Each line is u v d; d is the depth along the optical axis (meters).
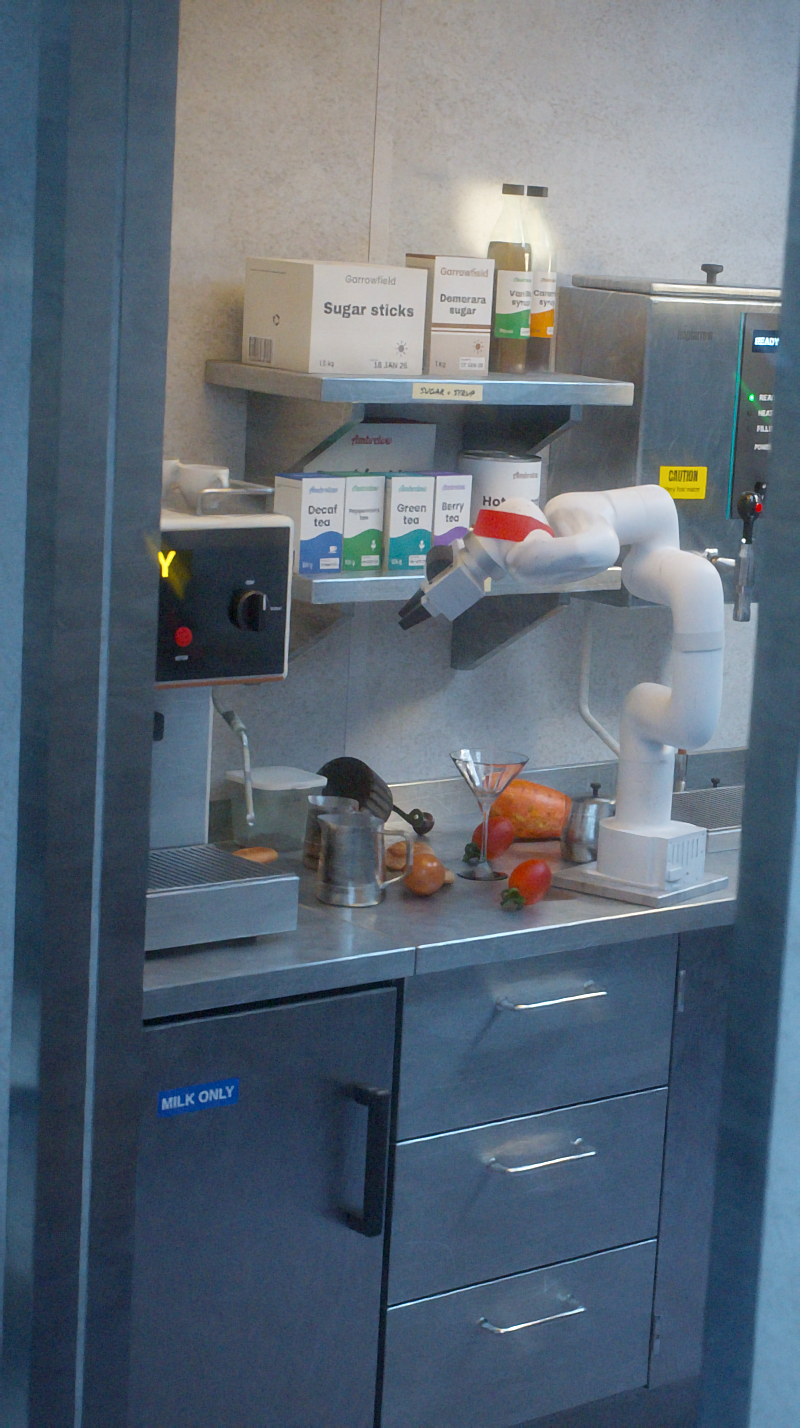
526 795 4.529
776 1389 2.398
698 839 4.286
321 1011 3.811
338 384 4.077
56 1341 3.224
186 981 3.626
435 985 3.944
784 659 2.321
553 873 4.280
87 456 3.050
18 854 3.140
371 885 4.065
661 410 4.604
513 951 3.999
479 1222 4.080
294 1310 3.870
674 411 4.624
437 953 3.903
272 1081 3.775
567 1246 4.210
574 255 4.703
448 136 4.483
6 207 3.063
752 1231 2.398
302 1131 3.825
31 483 3.065
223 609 3.727
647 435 4.593
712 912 4.261
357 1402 3.978
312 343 4.105
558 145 4.639
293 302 4.121
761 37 4.905
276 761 4.468
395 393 4.149
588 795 4.441
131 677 3.137
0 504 3.117
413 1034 3.932
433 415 4.560
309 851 4.263
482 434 4.572
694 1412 4.580
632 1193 4.285
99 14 2.967
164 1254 3.703
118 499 3.086
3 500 3.112
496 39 4.514
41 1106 3.155
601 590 4.676
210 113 4.179
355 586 4.161
